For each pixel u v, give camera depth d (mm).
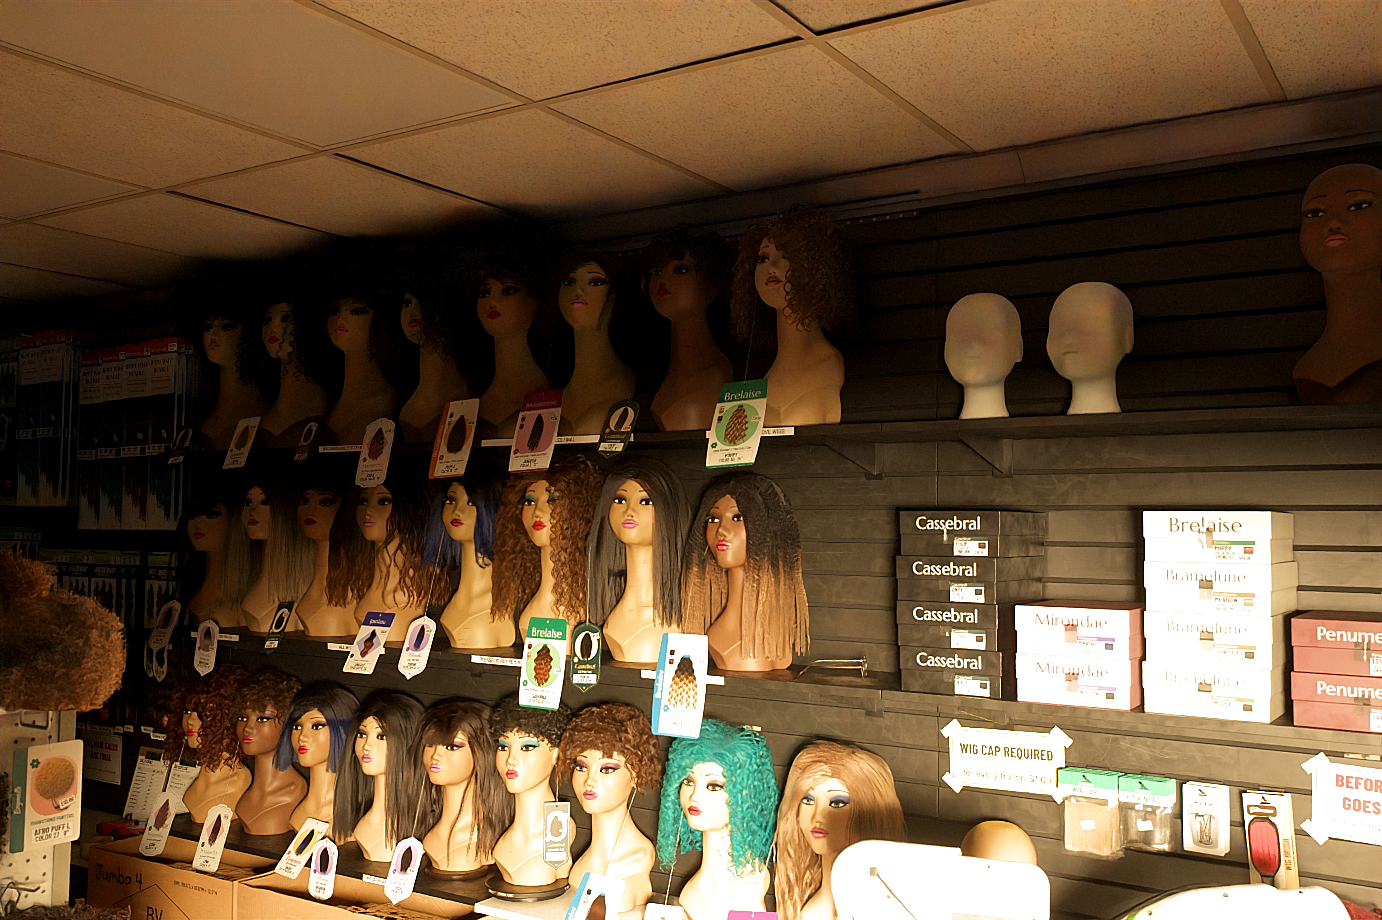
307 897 3521
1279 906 1661
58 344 4319
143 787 4237
